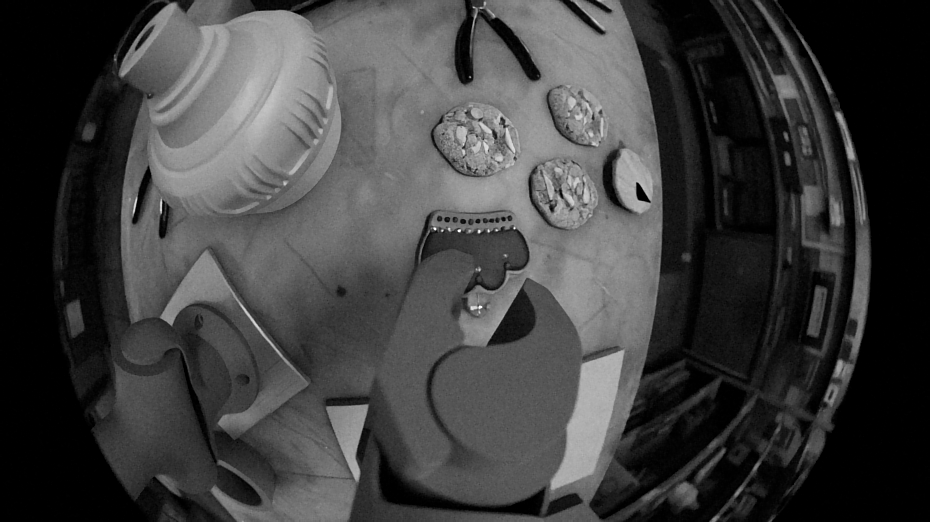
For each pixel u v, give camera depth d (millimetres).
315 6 168
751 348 1043
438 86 217
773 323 936
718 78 1284
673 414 1022
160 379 76
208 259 177
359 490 67
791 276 1023
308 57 92
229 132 81
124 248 144
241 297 196
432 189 228
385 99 209
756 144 1250
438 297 112
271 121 90
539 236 254
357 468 228
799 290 929
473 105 218
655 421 1004
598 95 254
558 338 117
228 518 969
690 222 1545
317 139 131
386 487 81
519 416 78
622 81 260
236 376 175
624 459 984
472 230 231
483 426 72
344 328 224
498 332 162
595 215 266
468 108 217
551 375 97
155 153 69
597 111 242
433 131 222
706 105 1325
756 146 1158
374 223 220
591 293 276
